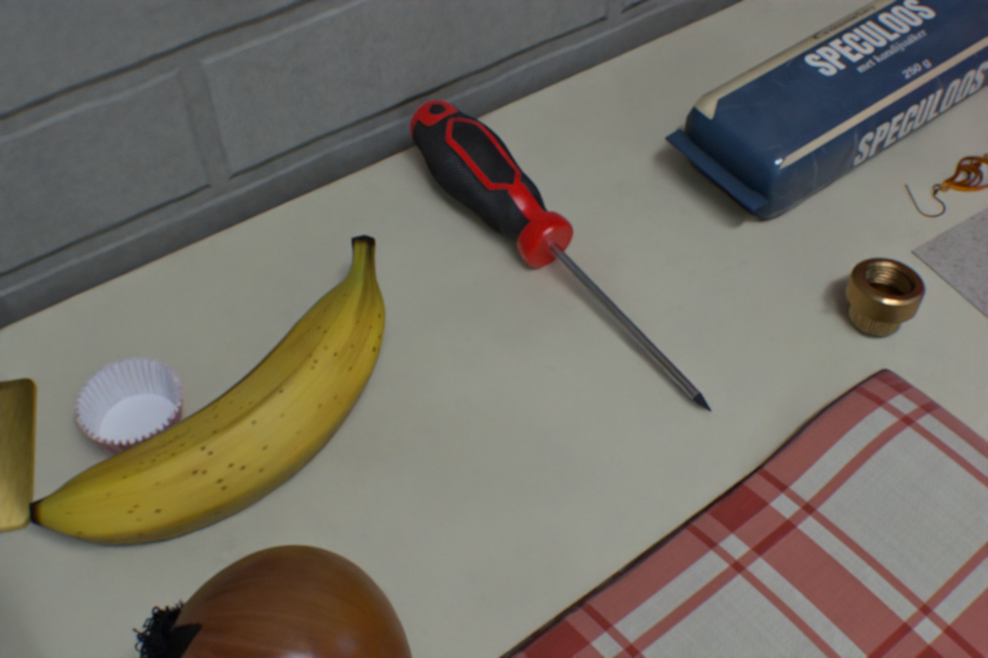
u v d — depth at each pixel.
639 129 0.577
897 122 0.544
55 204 0.492
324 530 0.444
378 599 0.362
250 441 0.429
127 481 0.418
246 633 0.336
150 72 0.474
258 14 0.485
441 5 0.538
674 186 0.554
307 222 0.540
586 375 0.488
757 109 0.527
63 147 0.475
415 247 0.531
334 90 0.536
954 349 0.496
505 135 0.575
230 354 0.494
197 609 0.351
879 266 0.497
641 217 0.542
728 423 0.473
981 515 0.429
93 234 0.514
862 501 0.440
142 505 0.419
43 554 0.438
